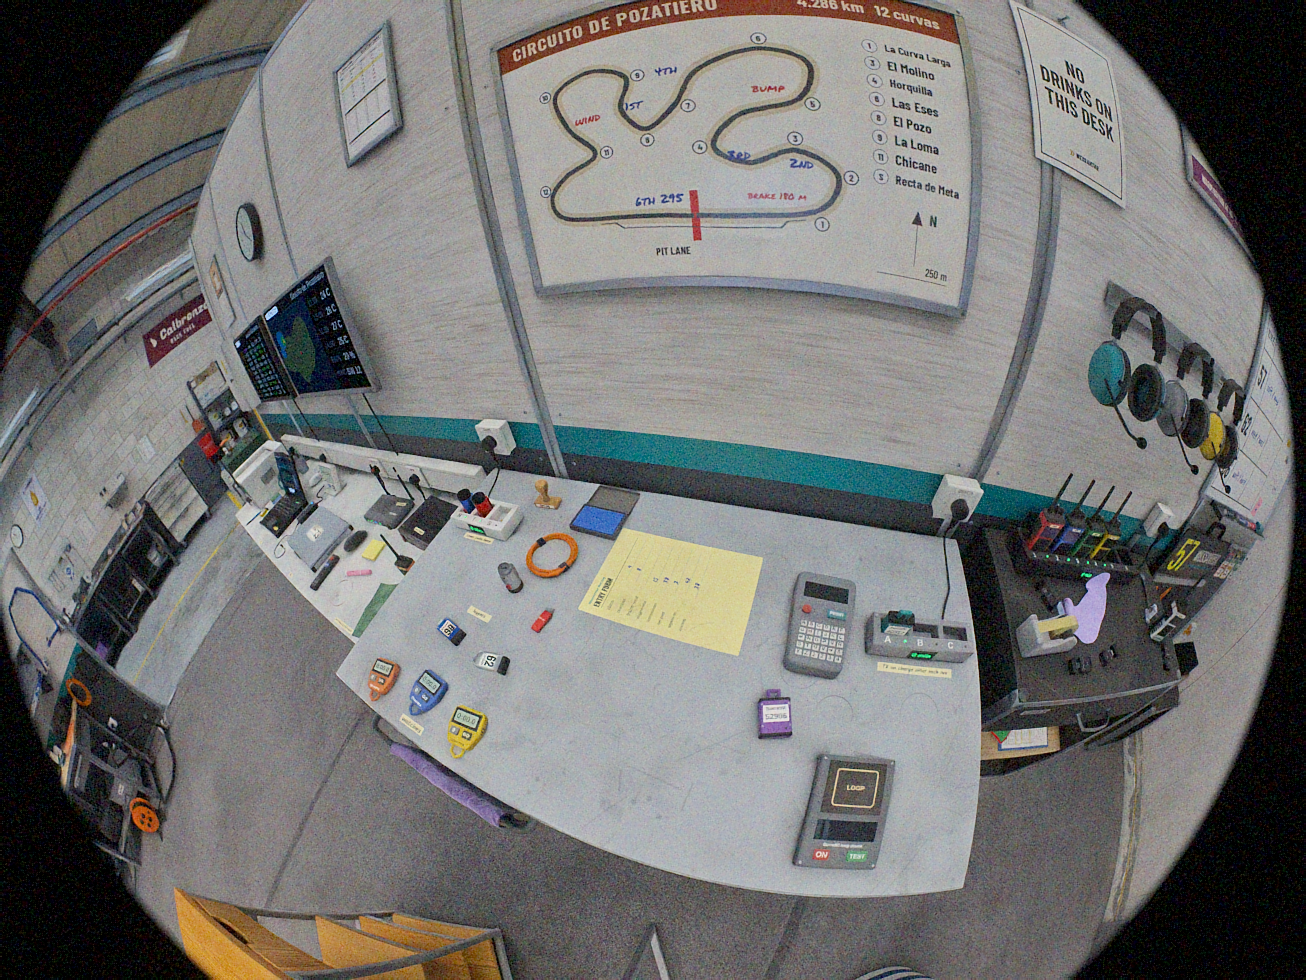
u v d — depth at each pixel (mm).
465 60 308
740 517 788
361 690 545
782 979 399
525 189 483
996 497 546
